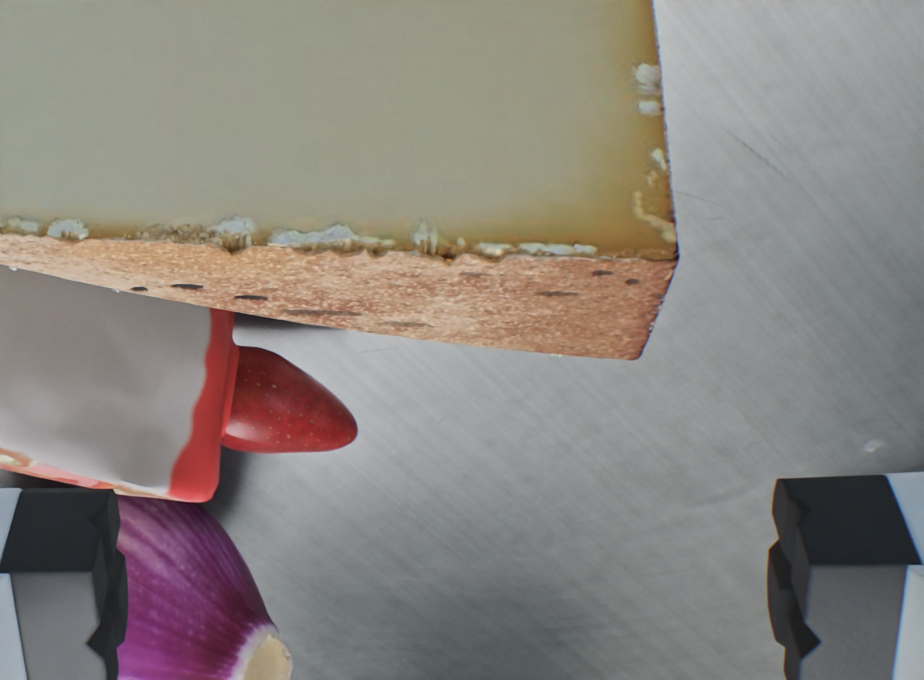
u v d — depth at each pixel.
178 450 0.385
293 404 0.409
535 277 0.260
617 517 0.481
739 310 0.422
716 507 0.476
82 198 0.262
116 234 0.258
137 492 0.379
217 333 0.395
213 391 0.392
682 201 0.398
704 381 0.440
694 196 0.397
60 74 0.280
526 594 0.509
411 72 0.282
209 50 0.284
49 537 0.187
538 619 0.517
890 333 0.425
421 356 0.439
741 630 0.516
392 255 0.257
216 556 0.446
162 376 0.383
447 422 0.456
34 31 0.286
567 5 0.294
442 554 0.497
